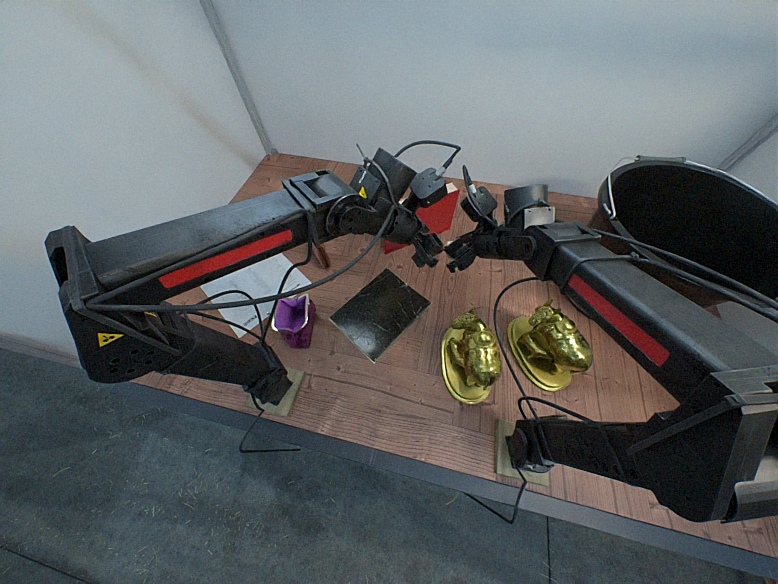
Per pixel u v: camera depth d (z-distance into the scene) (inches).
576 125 29.05
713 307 27.33
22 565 38.11
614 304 9.94
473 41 25.23
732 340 7.66
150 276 7.99
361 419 22.28
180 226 9.80
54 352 20.42
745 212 21.30
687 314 8.58
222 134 32.39
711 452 6.79
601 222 21.37
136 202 24.67
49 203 19.21
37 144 18.13
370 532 39.71
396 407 22.73
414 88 29.59
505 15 23.33
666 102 25.76
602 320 10.55
